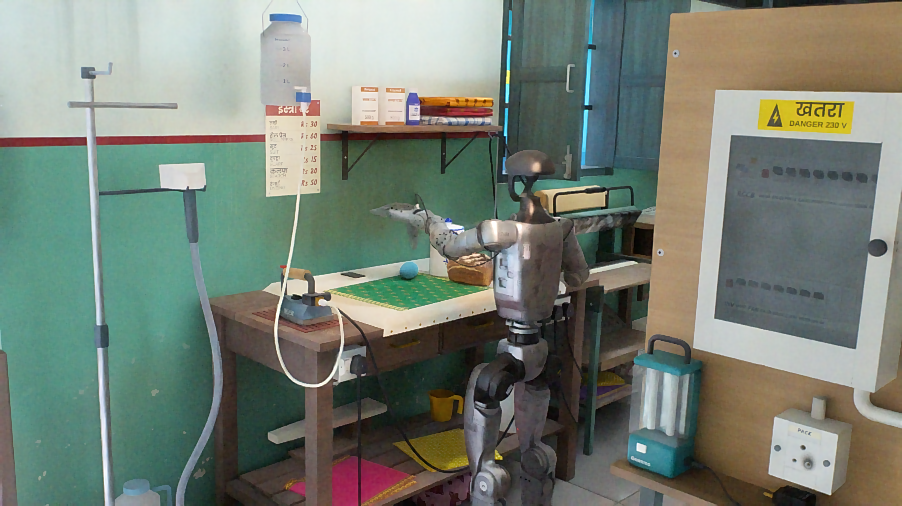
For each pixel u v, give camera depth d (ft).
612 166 13.584
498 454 9.710
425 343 8.626
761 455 4.133
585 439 11.536
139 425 8.477
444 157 10.997
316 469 7.682
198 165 7.645
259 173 9.035
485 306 8.794
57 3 7.308
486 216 11.803
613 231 13.425
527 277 7.658
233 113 8.701
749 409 4.149
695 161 4.200
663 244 4.380
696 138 4.182
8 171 7.230
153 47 7.983
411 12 10.233
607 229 12.543
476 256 9.264
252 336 8.289
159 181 8.232
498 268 7.791
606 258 13.547
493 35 11.341
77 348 7.900
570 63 10.959
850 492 3.849
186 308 8.655
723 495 4.046
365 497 8.577
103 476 7.466
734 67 4.003
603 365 11.357
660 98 12.901
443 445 9.913
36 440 7.756
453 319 8.475
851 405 3.801
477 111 10.295
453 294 8.831
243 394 9.323
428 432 10.298
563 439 10.675
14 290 7.415
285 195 9.319
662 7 12.700
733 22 3.982
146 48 7.936
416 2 10.266
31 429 7.708
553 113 11.253
